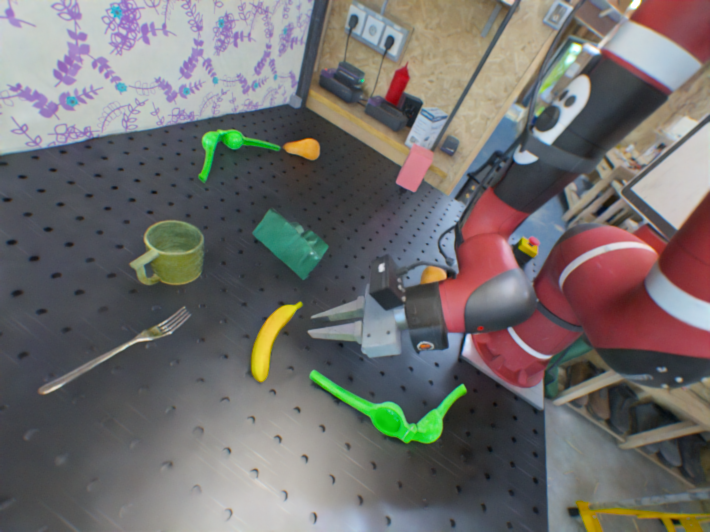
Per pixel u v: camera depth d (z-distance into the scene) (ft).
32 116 1.976
